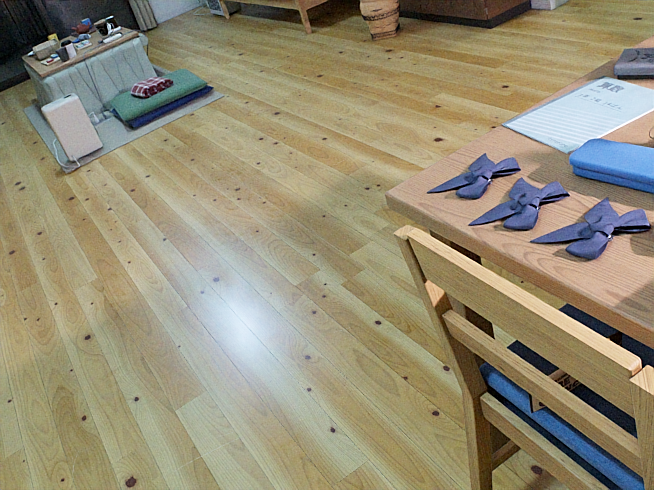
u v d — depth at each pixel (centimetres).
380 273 209.5
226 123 363.6
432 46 376.2
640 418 60.2
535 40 340.8
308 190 270.1
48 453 181.8
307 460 155.7
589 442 91.0
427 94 319.4
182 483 160.1
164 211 291.7
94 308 239.8
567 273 81.7
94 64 440.3
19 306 256.9
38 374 214.9
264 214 263.4
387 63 372.7
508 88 299.7
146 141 376.4
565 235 86.5
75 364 213.9
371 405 164.6
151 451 171.9
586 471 90.9
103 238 286.5
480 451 114.2
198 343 205.3
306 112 343.6
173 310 224.5
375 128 302.8
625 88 117.8
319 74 389.5
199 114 389.7
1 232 325.6
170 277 243.1
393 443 153.0
